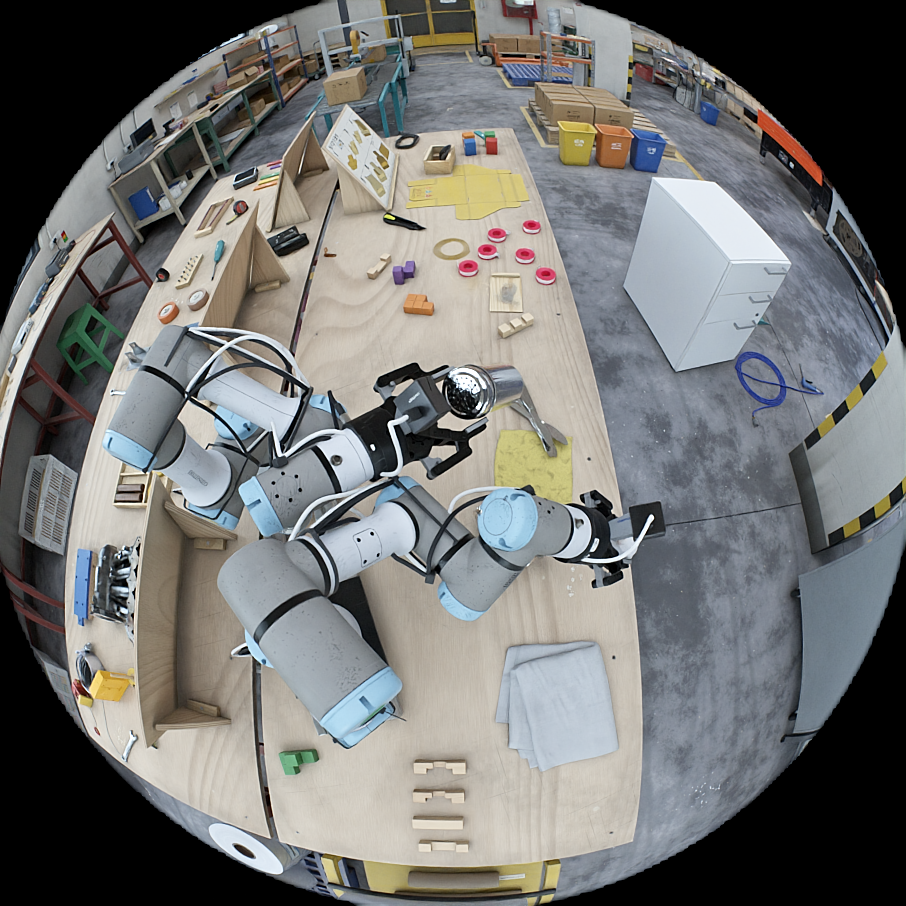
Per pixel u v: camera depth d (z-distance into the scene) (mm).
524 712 619
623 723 599
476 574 441
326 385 948
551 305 1000
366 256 1138
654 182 1433
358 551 400
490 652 682
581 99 2662
